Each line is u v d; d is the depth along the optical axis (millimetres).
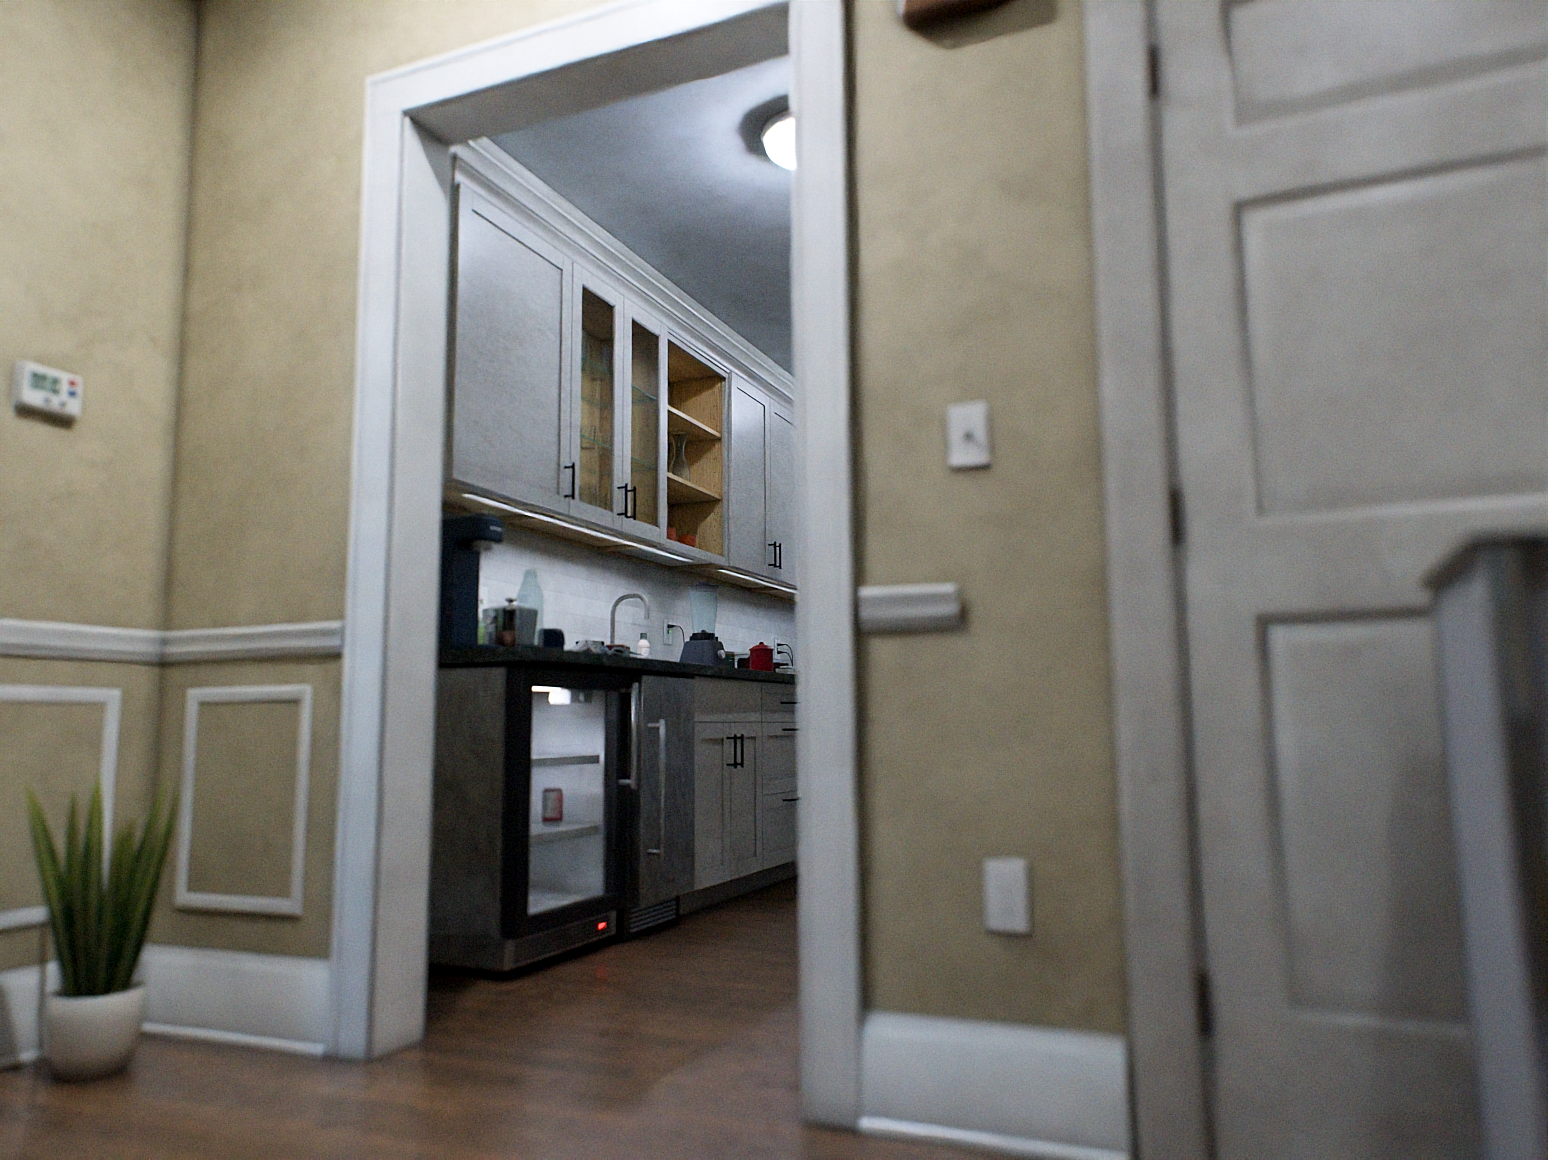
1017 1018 1795
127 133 2675
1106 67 1897
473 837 3055
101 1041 2191
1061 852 1797
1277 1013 1652
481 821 3051
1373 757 1642
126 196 2661
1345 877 1639
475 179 3379
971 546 1913
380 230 2524
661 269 4895
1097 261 1864
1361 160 1739
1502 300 1644
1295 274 1761
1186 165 1844
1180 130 1854
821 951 1920
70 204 2532
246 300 2695
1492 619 1117
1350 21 1772
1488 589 1122
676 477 4614
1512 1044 1185
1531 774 1086
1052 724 1825
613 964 3173
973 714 1878
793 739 4812
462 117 2556
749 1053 2297
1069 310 1892
